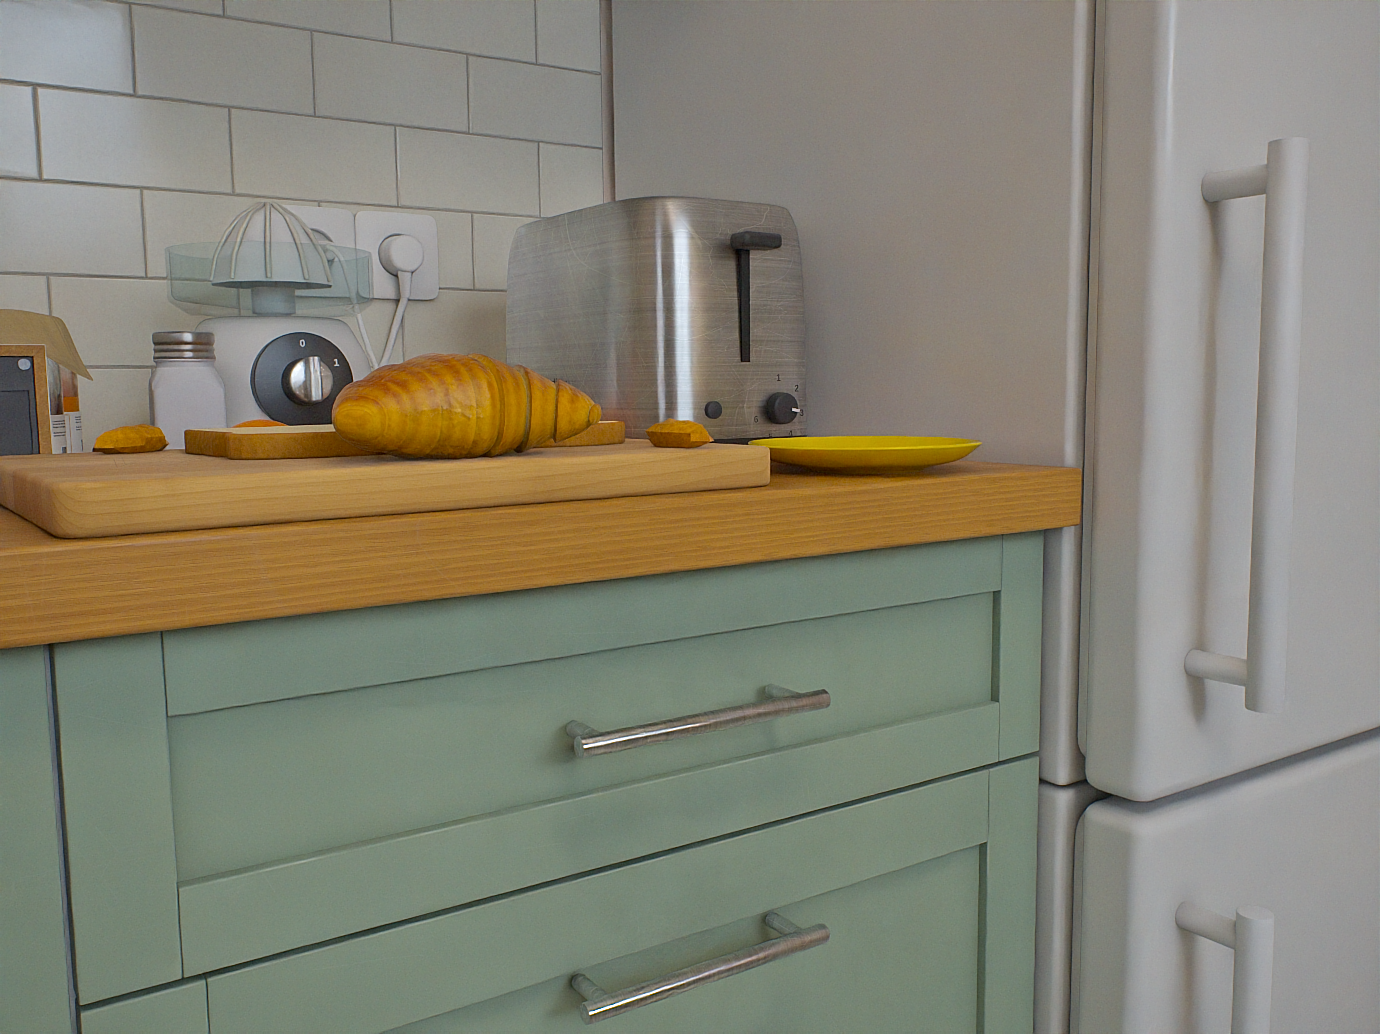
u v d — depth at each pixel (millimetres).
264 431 623
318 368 850
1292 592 841
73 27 978
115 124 1001
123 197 1009
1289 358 708
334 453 611
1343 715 895
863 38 927
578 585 615
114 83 998
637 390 862
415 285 1147
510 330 1016
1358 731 913
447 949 591
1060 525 774
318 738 554
